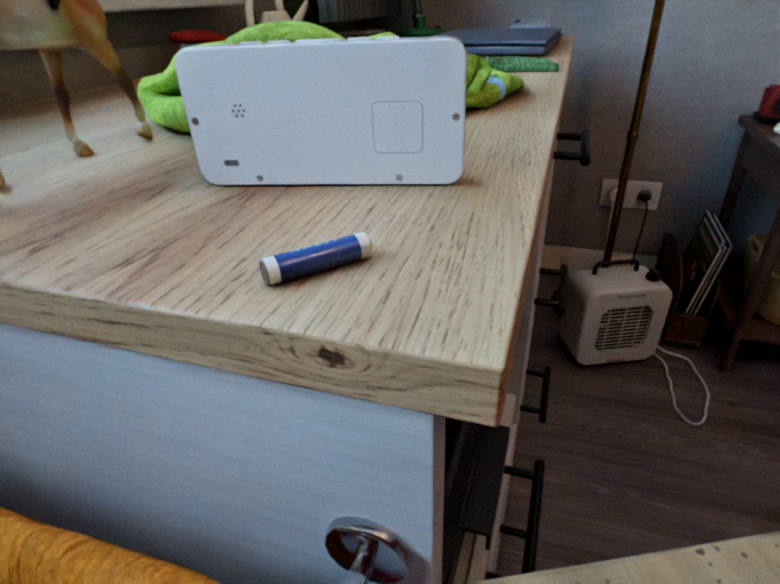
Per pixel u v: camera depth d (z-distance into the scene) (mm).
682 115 1344
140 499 271
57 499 311
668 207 1478
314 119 257
